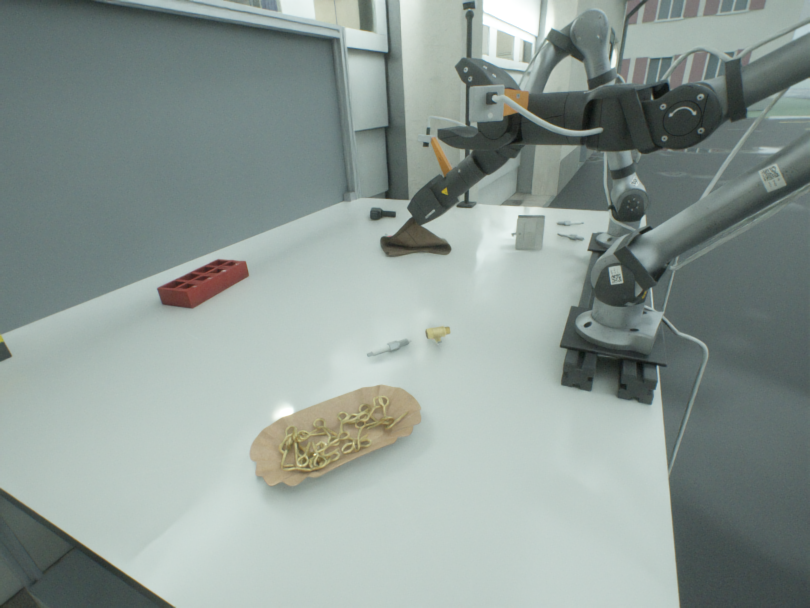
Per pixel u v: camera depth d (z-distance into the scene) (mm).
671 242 510
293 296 902
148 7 939
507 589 346
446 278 950
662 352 562
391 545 385
